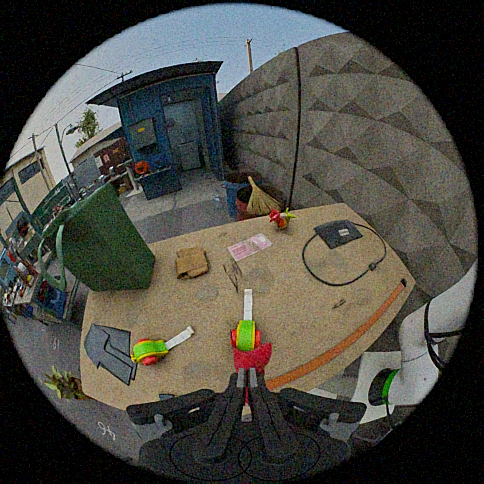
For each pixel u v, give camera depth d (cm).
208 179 302.5
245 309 34.1
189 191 264.8
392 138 24.2
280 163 131.0
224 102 222.4
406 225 33.6
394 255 38.8
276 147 125.6
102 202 23.4
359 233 49.3
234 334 25.9
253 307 34.7
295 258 44.3
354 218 57.7
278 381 20.9
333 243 46.6
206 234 55.3
